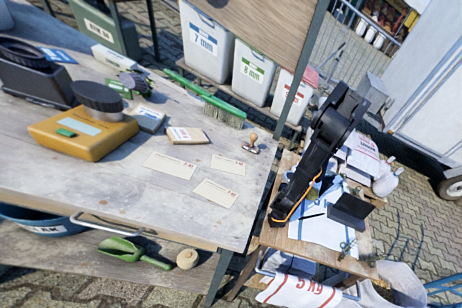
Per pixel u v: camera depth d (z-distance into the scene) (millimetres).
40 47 645
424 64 2584
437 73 2379
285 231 688
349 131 421
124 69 727
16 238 839
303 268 986
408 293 1053
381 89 2947
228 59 1888
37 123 472
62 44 692
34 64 501
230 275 1267
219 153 713
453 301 2059
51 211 544
